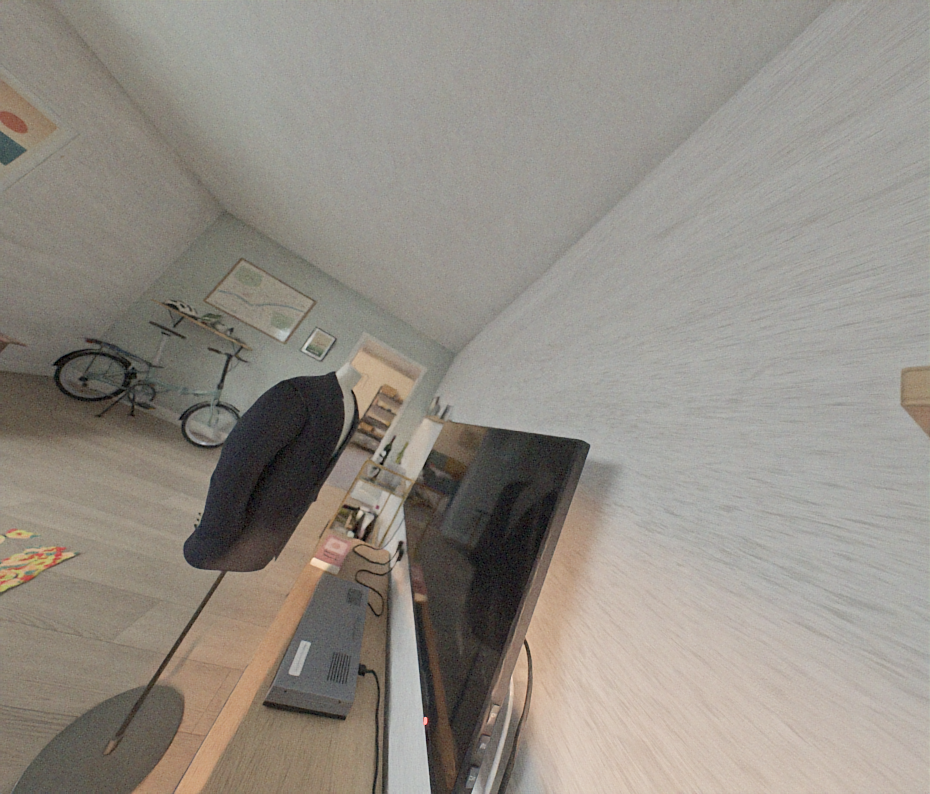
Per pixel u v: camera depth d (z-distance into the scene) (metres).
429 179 1.206
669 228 0.571
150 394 2.042
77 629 0.760
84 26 1.344
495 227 1.276
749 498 0.240
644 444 0.361
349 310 2.934
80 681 0.671
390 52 0.847
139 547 1.085
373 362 6.100
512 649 0.291
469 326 2.415
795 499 0.215
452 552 0.520
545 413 0.638
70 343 2.066
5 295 1.646
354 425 0.850
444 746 0.299
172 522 1.289
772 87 0.506
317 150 1.363
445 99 0.893
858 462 0.197
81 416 1.749
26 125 1.404
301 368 2.712
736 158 0.494
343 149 1.280
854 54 0.381
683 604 0.243
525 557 0.337
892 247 0.241
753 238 0.374
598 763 0.239
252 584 1.181
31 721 0.582
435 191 1.250
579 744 0.258
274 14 0.903
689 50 0.590
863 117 0.324
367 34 0.833
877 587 0.166
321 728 0.494
